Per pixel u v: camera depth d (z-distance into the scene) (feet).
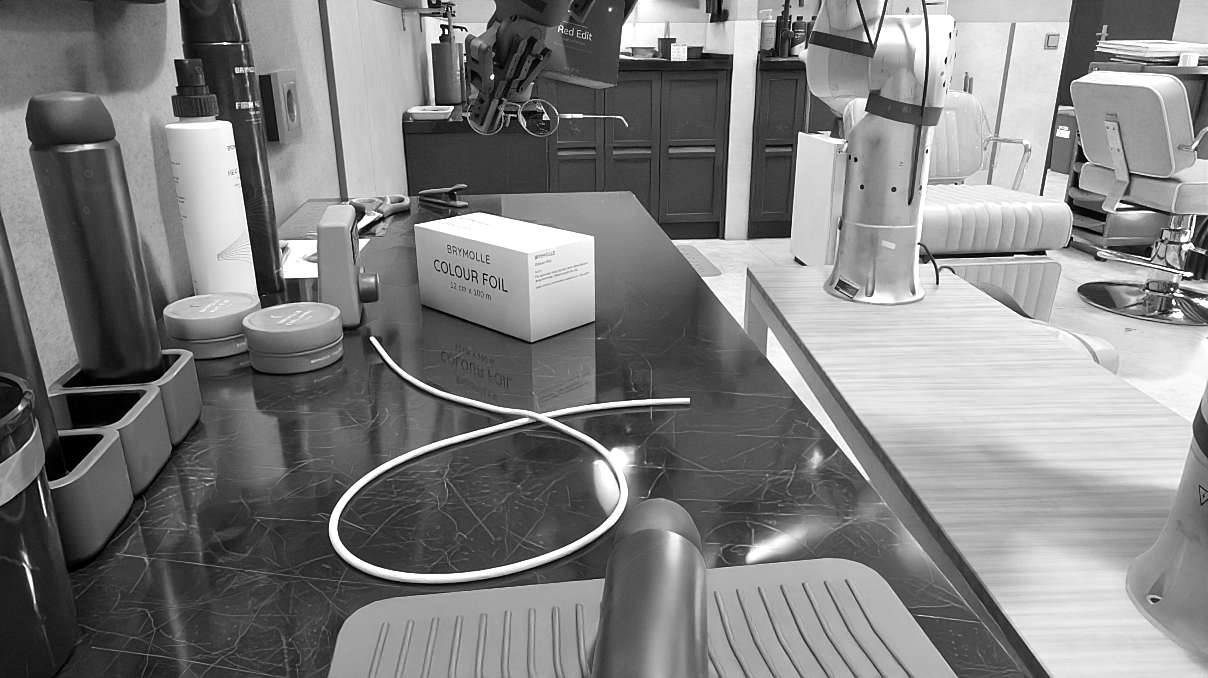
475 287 2.015
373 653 0.942
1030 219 8.590
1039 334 3.796
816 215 11.739
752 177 13.812
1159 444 2.769
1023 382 3.269
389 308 2.177
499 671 0.914
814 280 4.651
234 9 2.068
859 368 3.413
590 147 13.482
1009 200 8.755
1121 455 2.697
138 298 1.375
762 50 14.287
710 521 1.213
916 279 4.291
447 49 8.728
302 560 1.126
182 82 1.928
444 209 3.437
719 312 2.137
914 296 4.255
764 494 1.285
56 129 1.242
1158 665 1.796
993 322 3.958
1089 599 2.008
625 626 0.733
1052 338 3.745
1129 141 9.772
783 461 1.384
